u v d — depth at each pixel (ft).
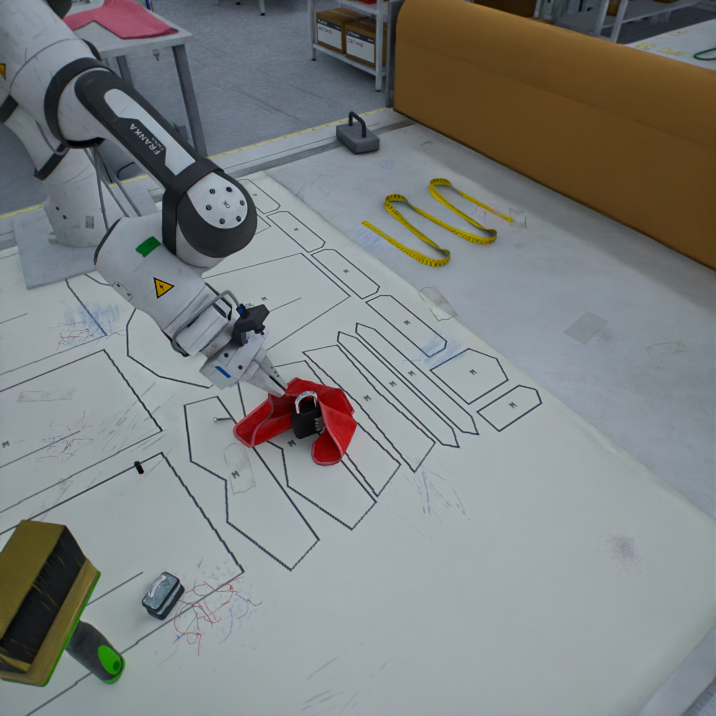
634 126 3.759
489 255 3.890
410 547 2.334
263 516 2.438
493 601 2.173
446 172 4.799
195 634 2.085
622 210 4.117
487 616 2.132
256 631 2.093
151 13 9.465
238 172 4.802
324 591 2.201
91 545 2.341
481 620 2.121
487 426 2.797
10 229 4.138
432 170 4.826
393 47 5.457
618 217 4.175
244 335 2.415
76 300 3.528
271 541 2.353
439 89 5.120
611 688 1.956
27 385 3.000
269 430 2.692
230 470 2.609
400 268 3.778
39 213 4.245
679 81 3.513
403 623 2.114
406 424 2.806
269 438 2.699
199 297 2.316
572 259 3.854
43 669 1.481
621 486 2.546
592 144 4.066
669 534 2.375
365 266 3.794
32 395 2.949
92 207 3.801
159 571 2.260
